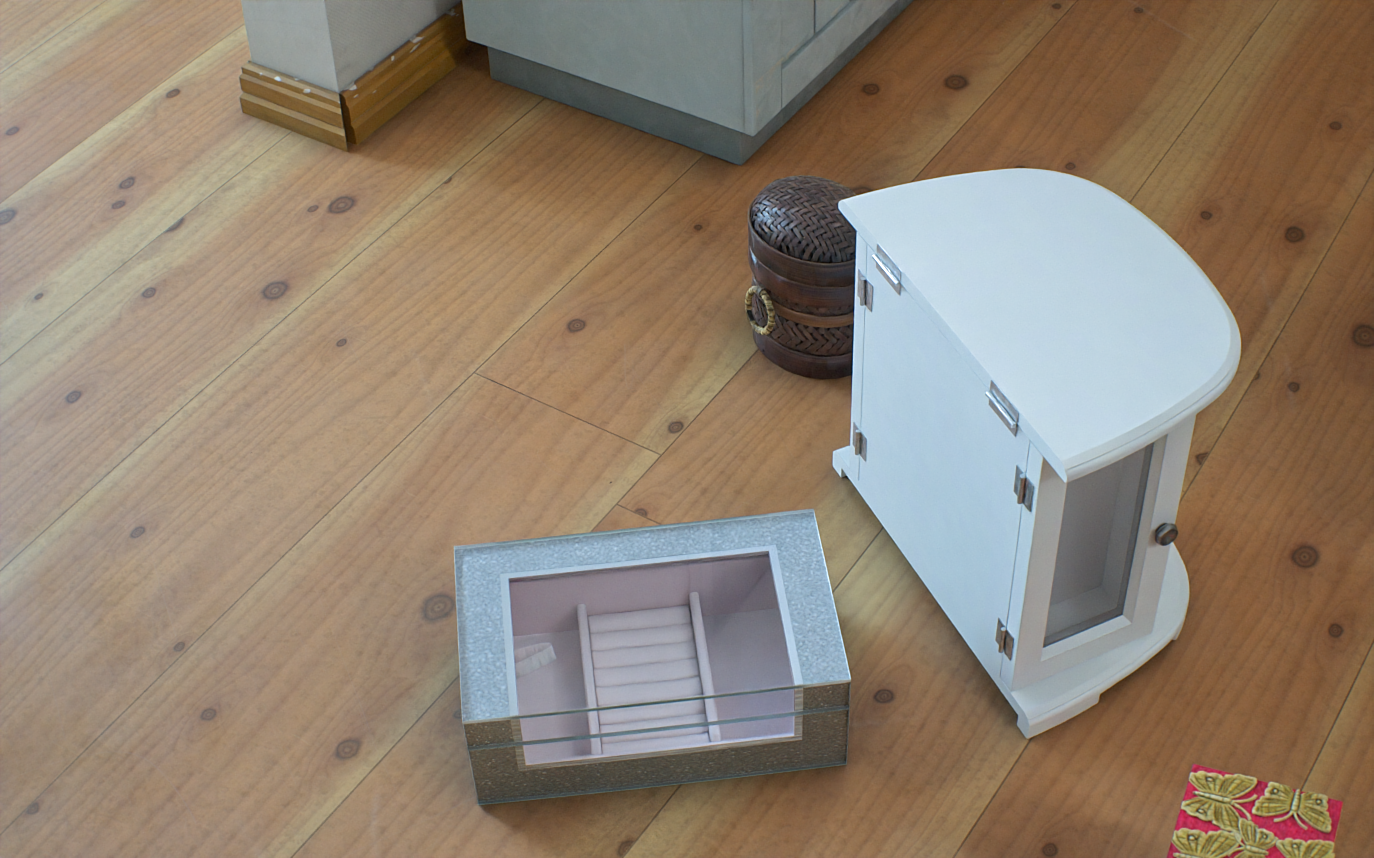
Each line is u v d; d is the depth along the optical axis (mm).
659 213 1847
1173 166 1880
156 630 1486
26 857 1329
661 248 1808
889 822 1338
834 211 1594
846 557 1521
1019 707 1382
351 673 1451
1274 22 2073
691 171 1893
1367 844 1299
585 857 1325
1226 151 1897
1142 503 1328
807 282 1601
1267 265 1765
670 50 1831
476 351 1712
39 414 1672
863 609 1482
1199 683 1414
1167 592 1452
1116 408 1242
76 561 1542
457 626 1355
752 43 1767
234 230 1853
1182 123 1933
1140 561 1360
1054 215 1389
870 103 1969
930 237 1375
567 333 1725
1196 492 1558
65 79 2069
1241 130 1923
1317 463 1576
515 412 1654
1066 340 1291
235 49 2093
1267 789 1169
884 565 1514
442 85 2020
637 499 1575
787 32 1828
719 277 1775
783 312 1640
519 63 1986
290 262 1813
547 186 1884
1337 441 1594
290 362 1710
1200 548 1513
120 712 1427
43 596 1514
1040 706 1379
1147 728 1387
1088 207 1395
